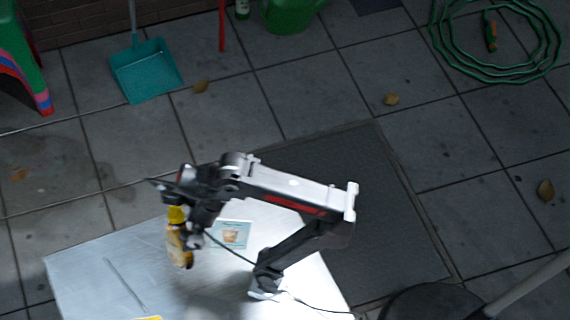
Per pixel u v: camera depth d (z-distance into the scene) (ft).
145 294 4.788
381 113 7.647
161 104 7.745
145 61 8.008
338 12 8.309
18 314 6.675
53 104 7.770
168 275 4.848
